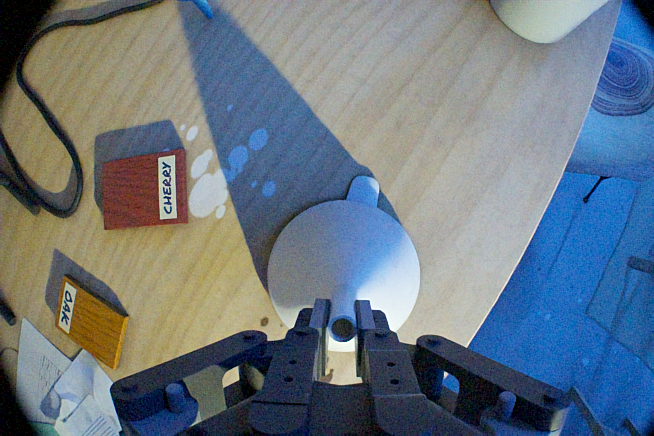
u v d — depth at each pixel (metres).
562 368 1.173
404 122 0.257
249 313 0.262
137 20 0.255
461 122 0.257
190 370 0.089
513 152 0.257
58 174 0.260
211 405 0.093
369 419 0.074
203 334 0.263
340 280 0.190
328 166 0.259
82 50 0.256
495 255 0.260
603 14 0.251
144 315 0.263
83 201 0.261
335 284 0.188
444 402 0.107
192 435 0.060
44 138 0.259
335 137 0.258
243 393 0.110
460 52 0.255
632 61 0.701
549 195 0.258
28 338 0.265
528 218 0.259
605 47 0.253
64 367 0.265
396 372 0.086
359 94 0.257
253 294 0.262
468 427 0.069
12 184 0.252
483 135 0.257
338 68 0.256
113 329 0.256
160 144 0.259
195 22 0.255
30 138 0.259
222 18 0.255
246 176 0.259
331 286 0.189
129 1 0.254
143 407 0.073
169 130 0.258
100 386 0.265
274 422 0.061
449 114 0.257
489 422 0.078
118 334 0.256
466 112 0.256
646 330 1.165
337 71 0.256
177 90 0.257
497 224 0.259
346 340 0.136
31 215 0.262
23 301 0.265
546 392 0.075
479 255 0.260
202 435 0.061
